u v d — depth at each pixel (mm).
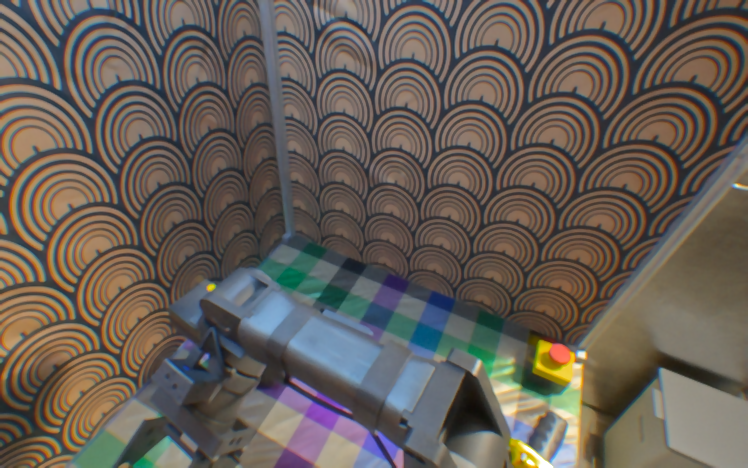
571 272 722
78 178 479
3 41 370
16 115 399
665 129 519
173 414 393
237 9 618
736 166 496
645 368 1345
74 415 596
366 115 715
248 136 750
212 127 655
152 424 406
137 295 630
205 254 752
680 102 494
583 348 802
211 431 378
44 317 499
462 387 298
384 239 896
